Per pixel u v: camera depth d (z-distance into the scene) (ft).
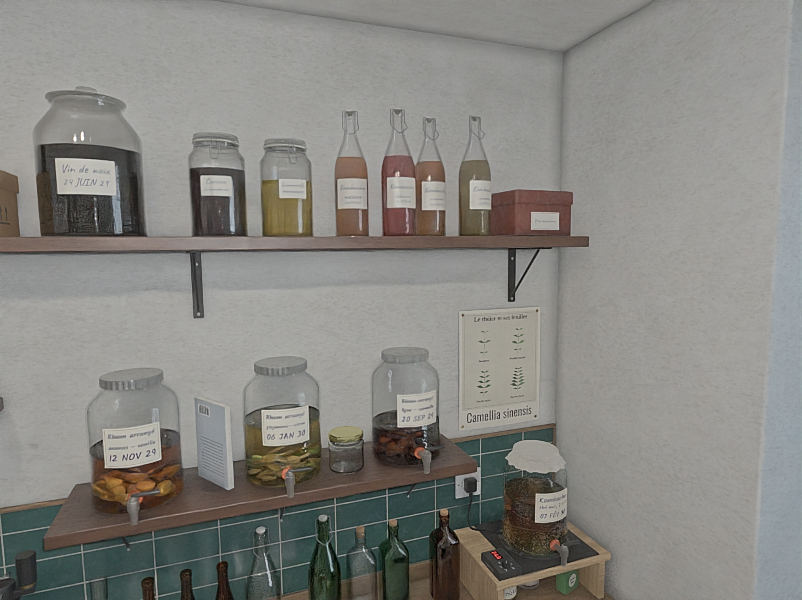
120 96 3.696
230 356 4.131
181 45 3.802
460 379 4.876
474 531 4.916
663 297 3.965
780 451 3.354
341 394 4.488
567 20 4.247
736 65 3.336
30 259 3.596
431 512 4.889
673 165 3.825
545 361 5.218
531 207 4.275
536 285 5.095
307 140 4.186
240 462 4.176
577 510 5.055
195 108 3.874
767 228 3.197
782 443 3.353
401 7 3.988
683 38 3.696
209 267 4.013
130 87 3.712
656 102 3.944
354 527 4.624
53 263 3.646
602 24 4.330
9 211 3.306
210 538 4.186
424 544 4.894
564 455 5.209
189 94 3.851
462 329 4.838
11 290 3.574
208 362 4.076
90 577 3.899
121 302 3.820
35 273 3.614
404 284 4.600
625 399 4.387
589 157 4.669
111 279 3.783
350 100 4.278
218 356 4.098
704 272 3.623
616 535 4.562
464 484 4.923
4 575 3.435
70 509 3.439
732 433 3.478
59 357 3.713
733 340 3.441
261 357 4.217
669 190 3.869
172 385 3.998
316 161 4.227
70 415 3.772
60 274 3.667
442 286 4.734
